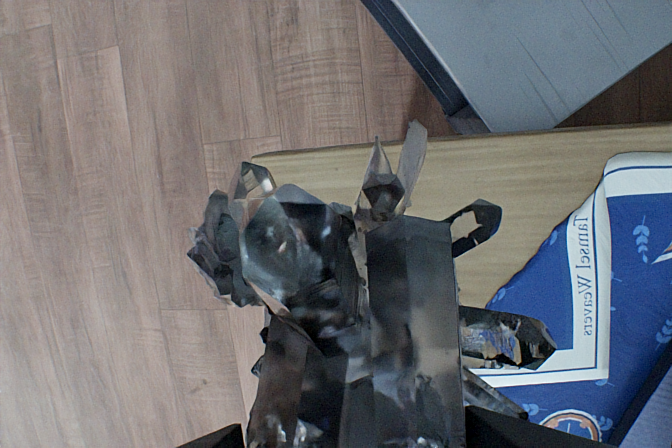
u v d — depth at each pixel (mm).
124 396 1323
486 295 276
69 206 1225
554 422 284
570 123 955
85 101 1153
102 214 1209
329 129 1054
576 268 262
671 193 244
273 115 1071
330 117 1048
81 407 1368
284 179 284
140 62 1104
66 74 1148
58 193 1223
